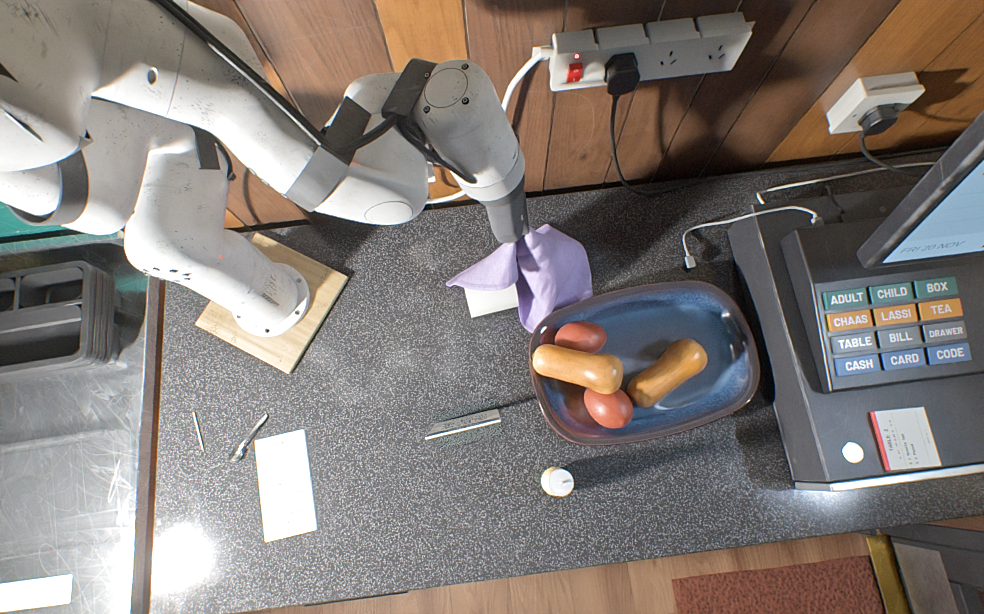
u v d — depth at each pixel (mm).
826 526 784
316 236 926
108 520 824
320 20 553
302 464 822
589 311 853
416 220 931
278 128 400
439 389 850
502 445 824
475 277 809
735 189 935
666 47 609
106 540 816
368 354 867
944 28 681
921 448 708
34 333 857
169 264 592
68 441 858
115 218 532
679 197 933
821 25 649
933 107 854
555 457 818
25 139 317
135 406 872
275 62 599
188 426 841
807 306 745
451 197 877
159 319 954
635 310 865
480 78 452
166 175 598
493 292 824
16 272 837
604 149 853
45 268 838
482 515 797
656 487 803
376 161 454
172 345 878
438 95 456
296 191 433
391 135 464
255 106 394
